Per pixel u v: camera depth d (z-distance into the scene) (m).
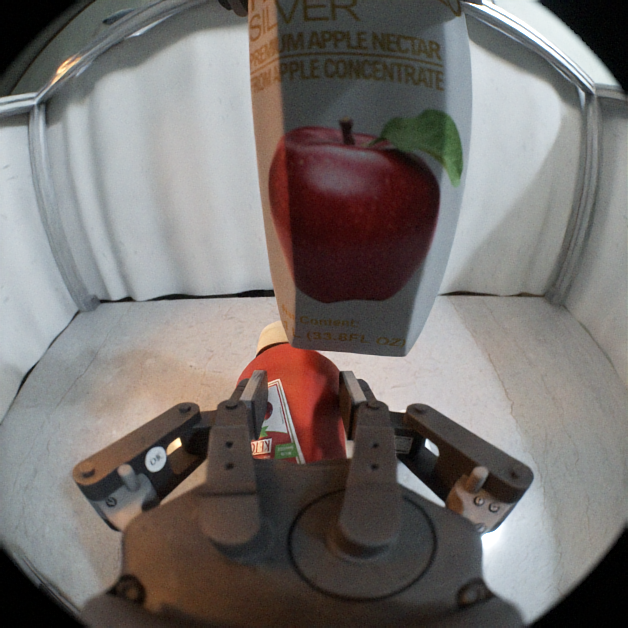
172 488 0.061
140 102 0.251
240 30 0.184
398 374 0.314
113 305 0.501
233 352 0.364
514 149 0.268
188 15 0.135
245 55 0.222
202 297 1.216
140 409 0.269
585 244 0.293
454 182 0.060
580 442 0.142
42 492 0.107
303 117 0.052
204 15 0.143
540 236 0.365
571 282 0.366
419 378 0.304
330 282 0.088
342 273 0.085
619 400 0.140
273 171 0.069
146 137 0.301
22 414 0.195
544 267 0.412
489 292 0.468
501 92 0.200
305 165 0.062
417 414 0.079
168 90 0.243
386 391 0.293
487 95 0.215
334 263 0.082
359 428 0.066
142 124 0.282
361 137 0.054
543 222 0.340
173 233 0.424
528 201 0.317
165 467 0.060
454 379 0.294
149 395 0.290
